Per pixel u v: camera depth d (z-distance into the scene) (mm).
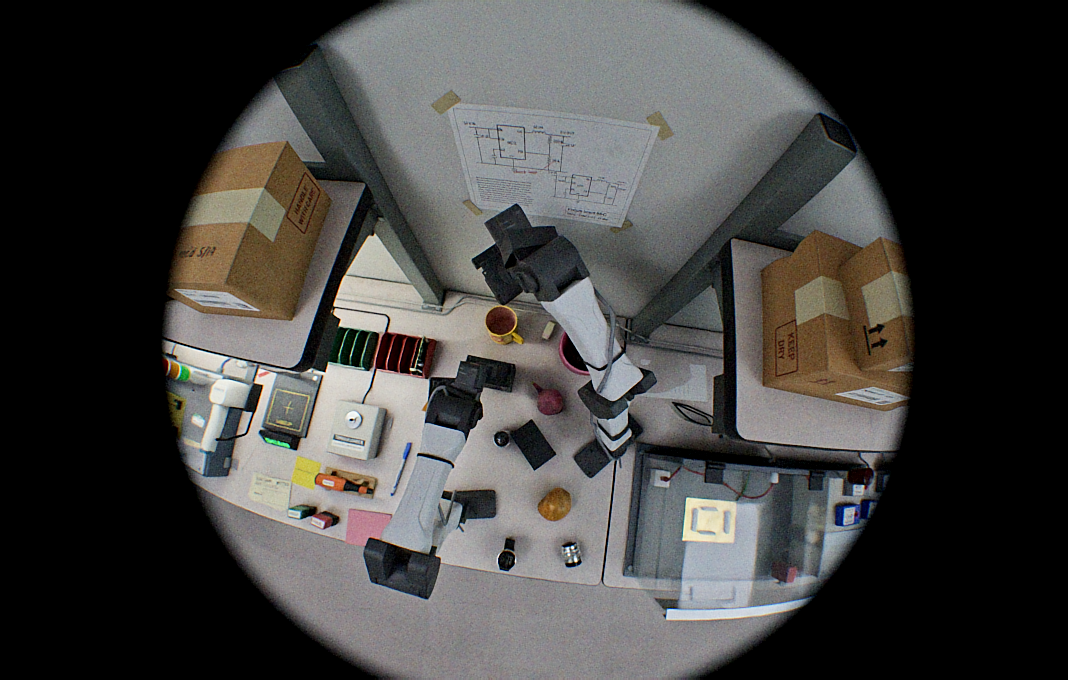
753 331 436
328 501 811
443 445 498
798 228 507
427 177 541
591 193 525
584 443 885
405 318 962
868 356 299
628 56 311
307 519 794
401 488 832
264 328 408
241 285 321
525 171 499
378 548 401
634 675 1415
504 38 310
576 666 1428
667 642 1472
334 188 474
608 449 746
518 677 1401
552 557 802
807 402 411
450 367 927
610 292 860
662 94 346
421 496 451
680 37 279
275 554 1499
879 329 285
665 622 1503
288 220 382
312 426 863
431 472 473
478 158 486
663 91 342
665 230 585
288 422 850
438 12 284
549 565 796
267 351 399
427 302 974
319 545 1536
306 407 865
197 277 298
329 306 441
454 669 1397
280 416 853
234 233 314
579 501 843
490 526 817
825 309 328
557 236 468
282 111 413
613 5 261
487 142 454
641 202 527
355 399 890
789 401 410
